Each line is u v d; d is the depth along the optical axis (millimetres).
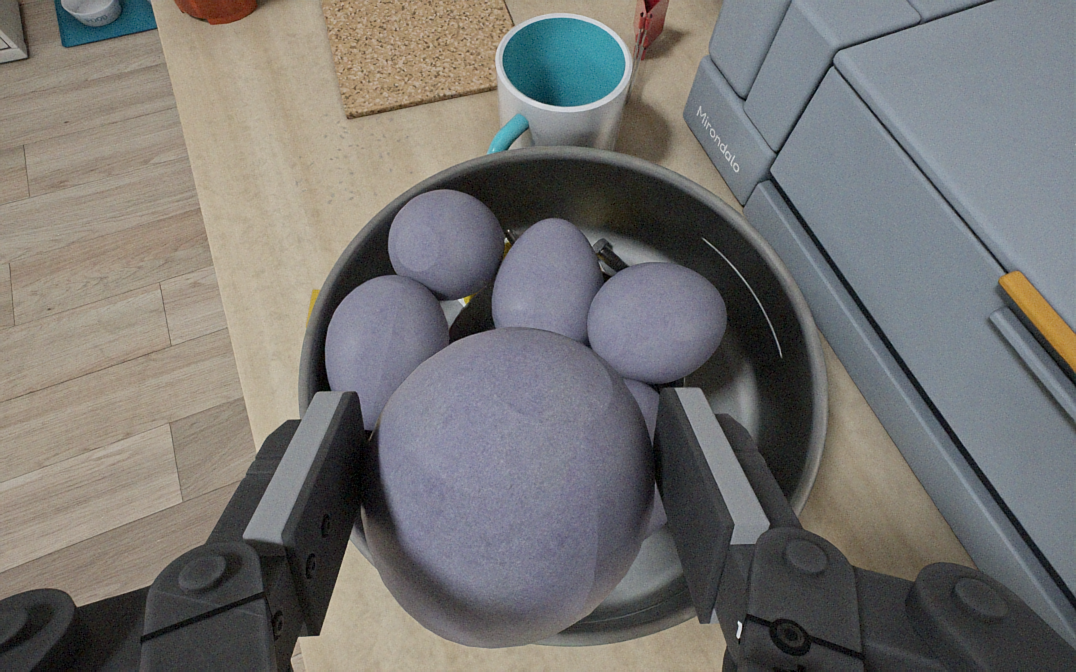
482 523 91
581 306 279
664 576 320
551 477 91
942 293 279
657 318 251
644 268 267
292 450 93
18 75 1632
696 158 439
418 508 95
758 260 314
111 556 1148
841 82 291
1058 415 248
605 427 98
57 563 1142
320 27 484
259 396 357
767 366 332
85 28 1707
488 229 296
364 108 443
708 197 318
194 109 446
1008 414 269
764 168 375
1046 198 251
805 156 333
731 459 93
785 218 373
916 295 294
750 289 330
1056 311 232
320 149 434
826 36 291
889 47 286
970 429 292
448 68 461
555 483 92
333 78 462
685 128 450
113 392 1280
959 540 327
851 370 361
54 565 1141
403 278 280
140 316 1353
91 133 1561
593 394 99
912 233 283
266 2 494
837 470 347
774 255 303
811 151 327
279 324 376
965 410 291
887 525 335
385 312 264
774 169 363
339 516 99
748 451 101
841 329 357
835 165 314
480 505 91
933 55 284
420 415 99
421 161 431
